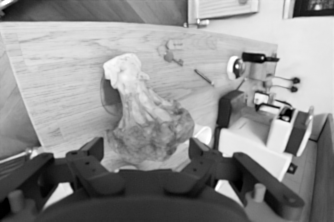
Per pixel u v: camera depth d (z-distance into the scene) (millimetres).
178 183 57
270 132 416
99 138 128
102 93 250
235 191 93
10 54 151
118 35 240
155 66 311
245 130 532
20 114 789
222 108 531
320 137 836
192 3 1427
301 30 875
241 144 501
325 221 337
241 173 98
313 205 479
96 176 58
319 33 807
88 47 213
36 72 175
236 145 519
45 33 170
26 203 54
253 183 74
